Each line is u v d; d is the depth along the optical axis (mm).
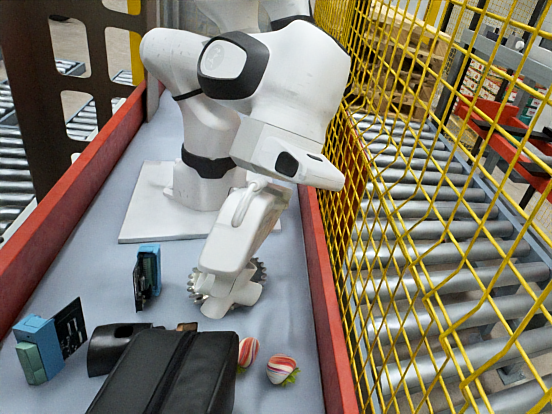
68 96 2498
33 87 949
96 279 585
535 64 1727
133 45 1527
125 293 582
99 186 756
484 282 1237
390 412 1404
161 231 695
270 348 585
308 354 598
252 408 503
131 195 767
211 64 377
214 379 362
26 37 900
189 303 604
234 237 297
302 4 509
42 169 1029
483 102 2564
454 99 2500
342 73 393
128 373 340
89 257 614
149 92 1002
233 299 381
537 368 1843
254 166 363
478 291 2204
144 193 765
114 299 567
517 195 3720
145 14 982
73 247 619
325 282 636
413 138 2157
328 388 536
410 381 818
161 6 1528
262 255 748
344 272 1040
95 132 2040
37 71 956
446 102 2536
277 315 641
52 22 3471
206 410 339
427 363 863
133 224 687
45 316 514
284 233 826
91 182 714
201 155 728
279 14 512
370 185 1506
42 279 559
